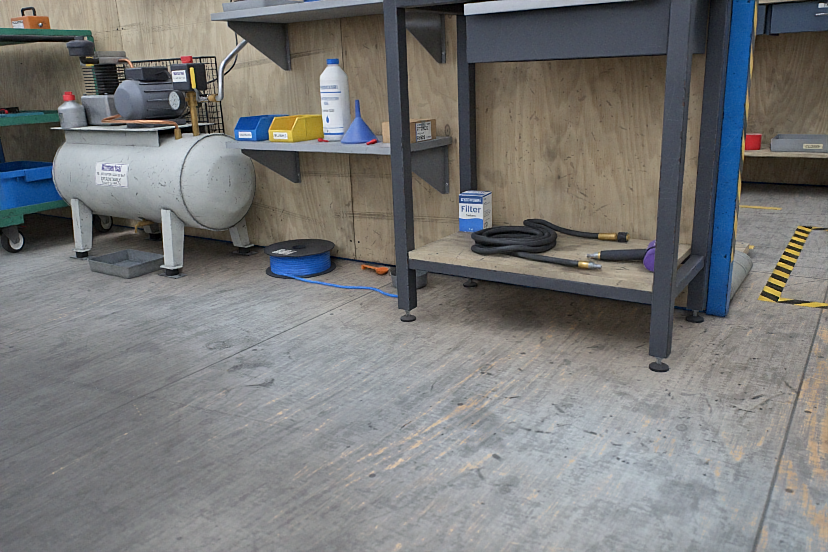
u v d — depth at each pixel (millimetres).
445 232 2248
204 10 2595
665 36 1353
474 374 1545
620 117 1840
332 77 2083
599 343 1688
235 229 2628
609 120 1859
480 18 1558
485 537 1006
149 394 1511
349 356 1671
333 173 2449
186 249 2797
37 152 3510
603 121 1868
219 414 1408
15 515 1103
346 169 2411
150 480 1184
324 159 2455
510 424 1322
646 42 1375
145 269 2453
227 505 1106
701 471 1146
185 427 1361
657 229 1439
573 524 1027
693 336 1707
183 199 2303
